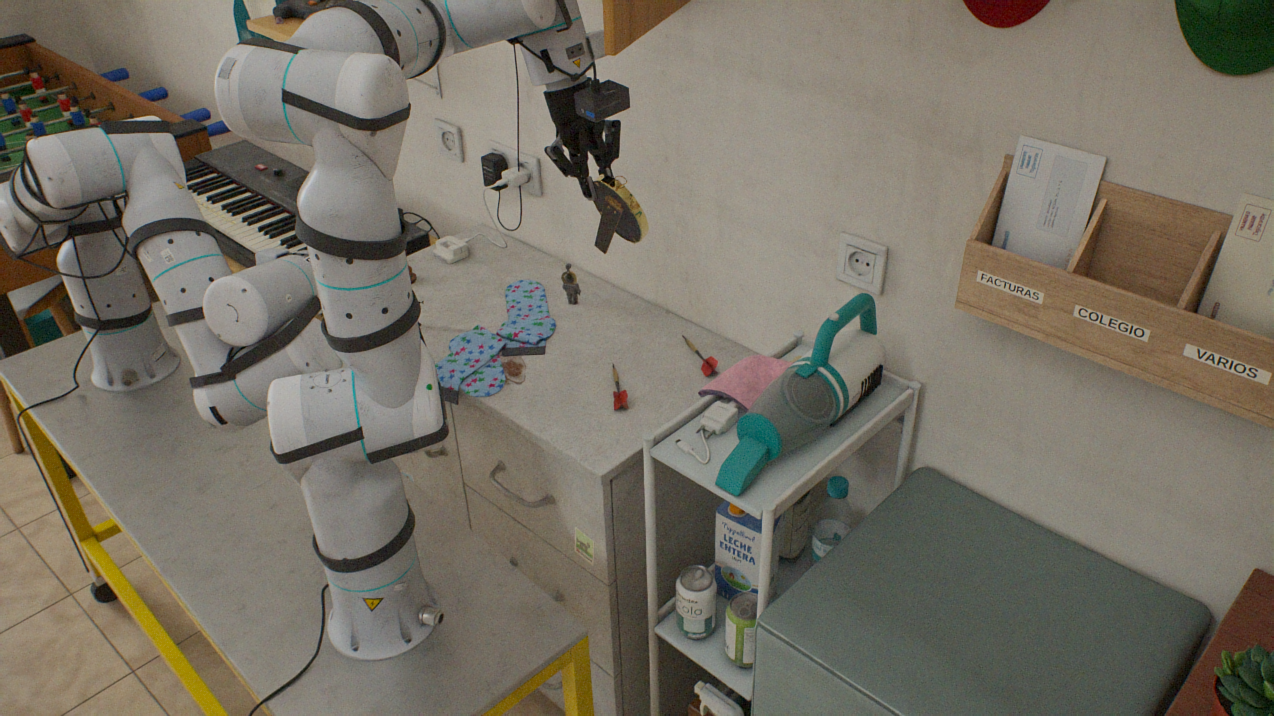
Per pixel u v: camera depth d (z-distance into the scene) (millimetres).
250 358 1406
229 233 2249
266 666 1408
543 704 2150
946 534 1513
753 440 1394
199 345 1442
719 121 1637
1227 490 1308
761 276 1721
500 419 1683
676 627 1676
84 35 3463
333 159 1059
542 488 1710
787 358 1644
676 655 1977
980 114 1319
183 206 1461
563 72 1440
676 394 1704
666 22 1625
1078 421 1415
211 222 2296
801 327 1707
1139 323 1211
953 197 1399
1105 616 1376
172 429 1852
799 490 1378
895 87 1388
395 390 1211
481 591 1512
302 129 1051
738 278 1762
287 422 1202
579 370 1768
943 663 1306
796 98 1511
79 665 2265
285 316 1415
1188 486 1343
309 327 1429
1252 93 1095
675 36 1625
